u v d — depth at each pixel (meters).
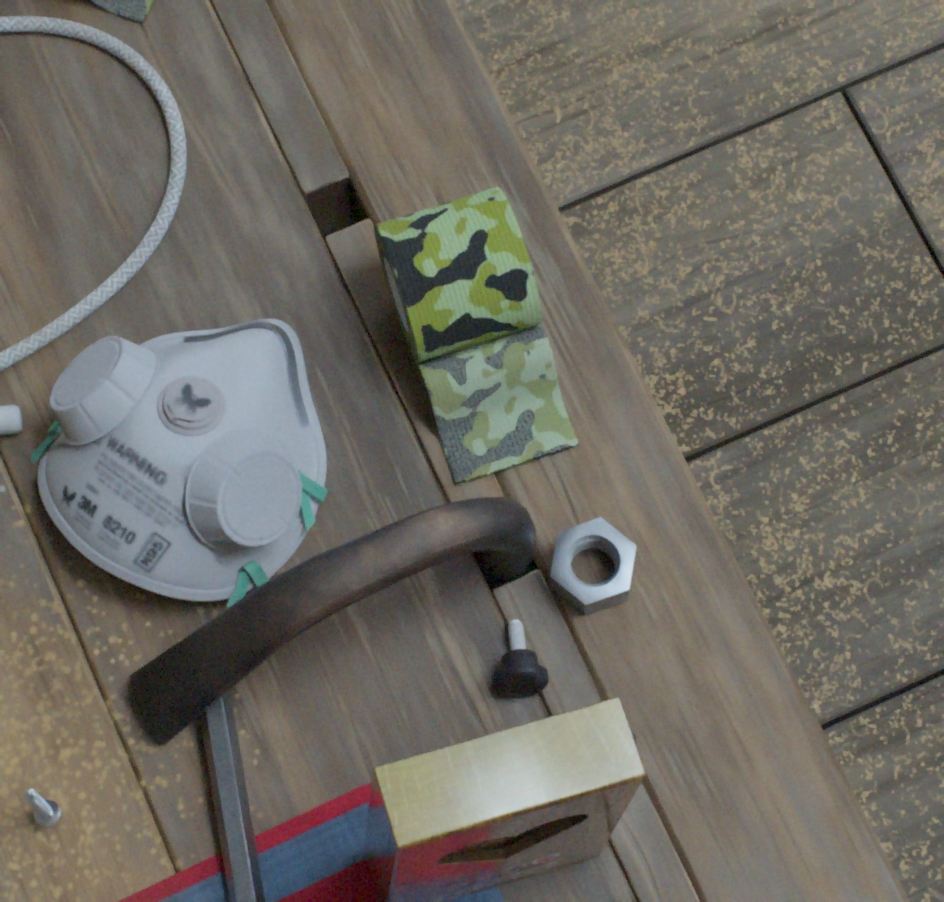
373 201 1.034
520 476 0.998
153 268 1.027
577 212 1.962
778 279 1.943
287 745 0.968
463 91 1.048
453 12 1.060
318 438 0.993
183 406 0.951
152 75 1.046
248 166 1.040
